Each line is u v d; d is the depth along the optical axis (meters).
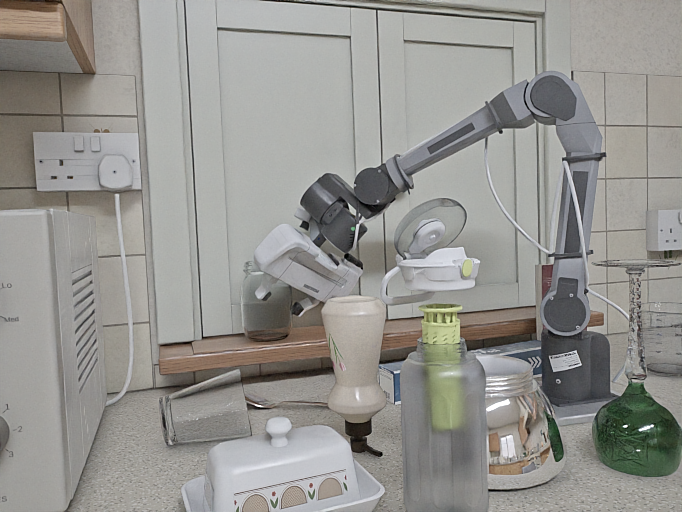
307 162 0.995
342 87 1.009
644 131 1.195
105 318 0.888
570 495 0.517
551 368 0.752
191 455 0.642
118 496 0.549
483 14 1.073
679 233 1.195
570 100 0.706
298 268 0.854
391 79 1.028
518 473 0.520
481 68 1.092
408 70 1.046
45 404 0.483
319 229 0.903
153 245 0.898
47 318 0.481
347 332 0.598
